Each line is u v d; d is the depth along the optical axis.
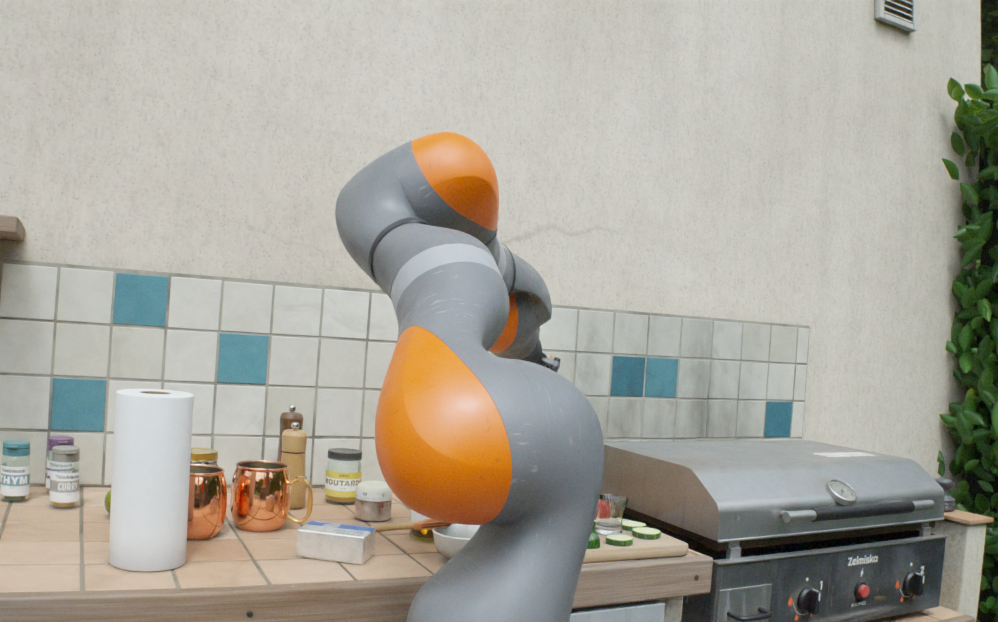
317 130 1.732
